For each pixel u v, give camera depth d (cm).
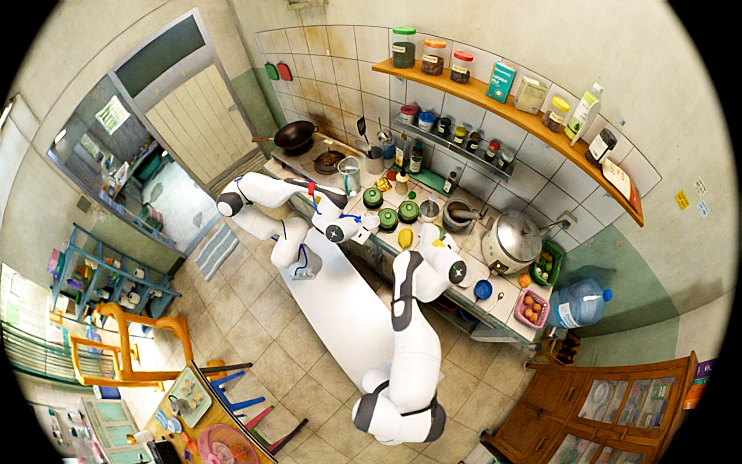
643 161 28.5
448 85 61.3
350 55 92.1
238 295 182.2
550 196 76.5
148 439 47.4
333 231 76.8
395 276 57.7
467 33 51.8
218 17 94.8
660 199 26.4
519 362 130.8
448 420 118.3
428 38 62.4
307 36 93.9
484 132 81.4
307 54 107.0
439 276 58.3
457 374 136.5
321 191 78.1
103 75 47.0
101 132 178.1
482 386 127.8
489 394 123.1
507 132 72.9
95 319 163.4
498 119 71.6
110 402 78.5
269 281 186.9
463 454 98.9
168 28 63.9
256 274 191.0
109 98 160.3
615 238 55.7
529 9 29.6
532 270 87.9
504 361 134.3
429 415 32.7
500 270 86.3
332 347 103.0
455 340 150.0
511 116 52.3
